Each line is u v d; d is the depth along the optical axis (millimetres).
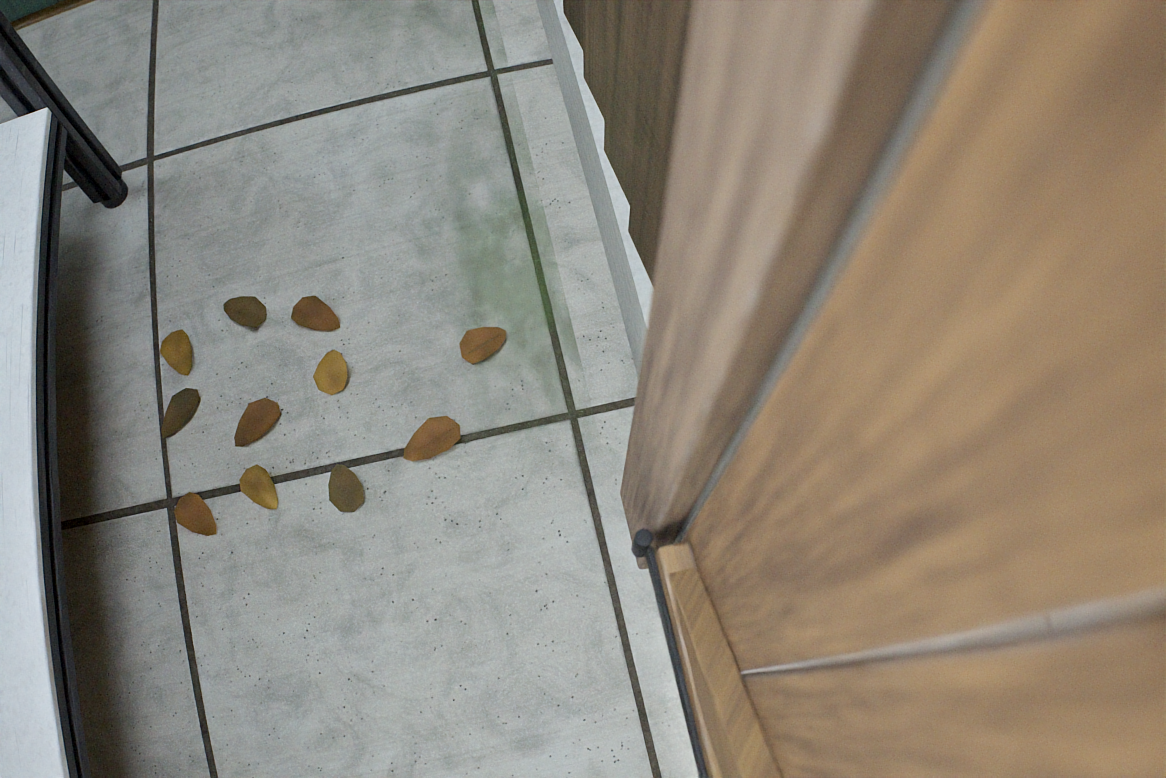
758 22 222
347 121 1131
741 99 254
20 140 869
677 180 363
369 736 917
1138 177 121
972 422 200
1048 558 174
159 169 1118
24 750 686
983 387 191
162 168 1118
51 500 792
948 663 237
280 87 1151
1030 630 207
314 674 936
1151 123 114
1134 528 141
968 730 228
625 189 911
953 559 224
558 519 984
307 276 1068
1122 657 149
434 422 1007
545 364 1031
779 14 206
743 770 510
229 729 917
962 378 200
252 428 1013
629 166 861
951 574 226
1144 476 136
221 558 973
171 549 977
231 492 996
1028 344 168
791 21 200
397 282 1064
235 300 1055
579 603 959
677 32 557
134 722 918
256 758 909
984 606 209
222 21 1189
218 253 1080
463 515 986
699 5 269
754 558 468
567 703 929
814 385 313
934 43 178
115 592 961
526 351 1036
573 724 922
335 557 973
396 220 1088
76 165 1004
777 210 248
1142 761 143
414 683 934
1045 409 166
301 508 989
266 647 944
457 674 937
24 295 813
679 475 540
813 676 391
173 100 1150
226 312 1050
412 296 1059
